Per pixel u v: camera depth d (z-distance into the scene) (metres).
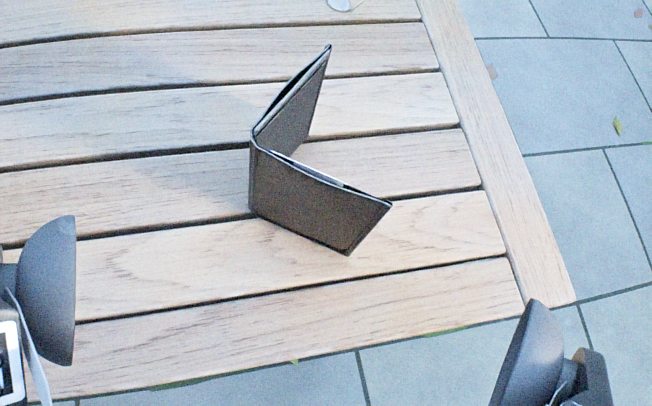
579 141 1.395
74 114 0.377
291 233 0.365
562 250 1.238
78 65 0.396
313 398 1.002
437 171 0.409
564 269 0.390
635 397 1.107
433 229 0.386
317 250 0.363
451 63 0.460
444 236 0.385
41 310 0.099
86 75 0.393
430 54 0.461
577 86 1.485
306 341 0.335
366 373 1.038
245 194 0.373
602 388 0.099
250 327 0.333
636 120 1.475
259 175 0.293
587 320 1.170
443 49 0.466
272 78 0.424
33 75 0.385
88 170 0.361
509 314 0.368
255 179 0.301
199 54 0.419
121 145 0.372
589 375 0.104
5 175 0.348
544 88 1.456
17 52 0.392
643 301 1.217
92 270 0.331
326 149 0.400
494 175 0.416
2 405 0.084
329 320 0.343
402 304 0.357
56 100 0.379
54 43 0.401
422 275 0.368
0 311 0.082
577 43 1.570
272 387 0.998
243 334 0.330
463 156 0.419
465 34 0.479
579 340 1.145
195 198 0.365
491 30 1.520
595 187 1.337
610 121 1.451
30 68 0.388
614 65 1.562
